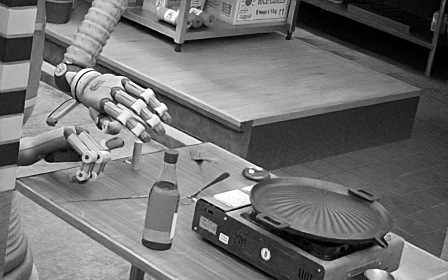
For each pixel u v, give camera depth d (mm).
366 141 5624
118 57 5426
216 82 5325
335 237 2329
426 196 5172
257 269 2446
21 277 3435
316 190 2523
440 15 7012
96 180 2654
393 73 7056
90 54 2923
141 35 5858
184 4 5597
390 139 5779
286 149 5167
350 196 2591
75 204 2592
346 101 5398
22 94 2090
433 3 7720
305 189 2522
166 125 5175
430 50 7094
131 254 2414
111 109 2704
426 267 2606
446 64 7506
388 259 2483
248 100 5155
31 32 2054
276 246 2382
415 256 2653
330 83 5642
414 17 7541
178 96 5093
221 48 5892
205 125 5049
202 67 5513
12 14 2008
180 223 2597
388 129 5732
